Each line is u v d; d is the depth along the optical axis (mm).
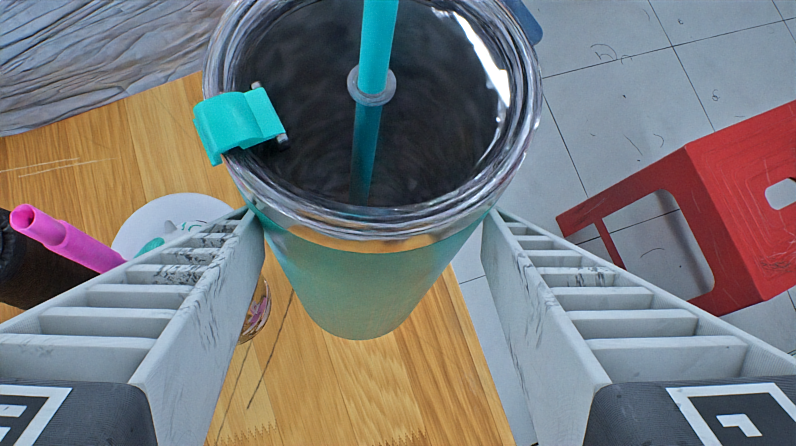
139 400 81
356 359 432
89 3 368
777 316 1296
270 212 144
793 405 79
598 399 85
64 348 92
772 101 1458
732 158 874
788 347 1279
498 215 166
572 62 1416
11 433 70
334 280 184
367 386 427
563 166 1336
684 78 1442
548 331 109
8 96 400
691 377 99
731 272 860
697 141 874
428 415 426
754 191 864
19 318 99
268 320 432
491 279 163
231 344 135
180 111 469
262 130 140
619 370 98
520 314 131
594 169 1343
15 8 348
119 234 297
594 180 1336
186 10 412
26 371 94
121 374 94
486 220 172
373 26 130
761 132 894
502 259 150
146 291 113
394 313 249
